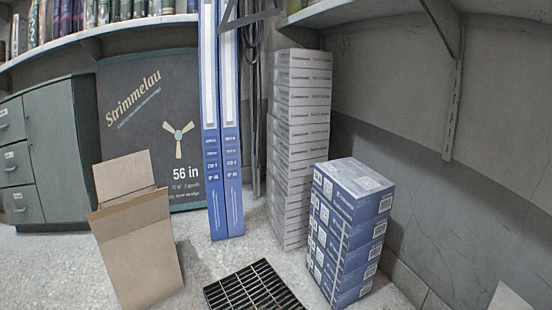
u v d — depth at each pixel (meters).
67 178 0.750
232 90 0.915
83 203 0.814
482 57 0.385
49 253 0.639
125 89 0.961
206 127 0.894
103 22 0.738
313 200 0.782
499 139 0.362
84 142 0.820
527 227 0.269
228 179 0.968
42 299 0.427
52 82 0.622
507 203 0.337
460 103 0.477
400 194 0.733
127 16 0.774
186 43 1.159
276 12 0.857
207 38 0.836
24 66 0.647
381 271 0.821
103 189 0.663
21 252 0.530
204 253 0.914
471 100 0.440
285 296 0.744
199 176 1.180
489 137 0.393
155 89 1.032
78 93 0.754
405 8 0.547
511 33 0.283
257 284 0.782
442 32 0.388
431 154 0.595
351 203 0.579
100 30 0.712
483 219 0.412
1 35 0.458
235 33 0.879
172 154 1.107
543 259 0.204
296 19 0.818
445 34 0.393
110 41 0.955
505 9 0.257
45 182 0.682
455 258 0.499
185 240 0.973
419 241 0.646
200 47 0.831
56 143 0.690
